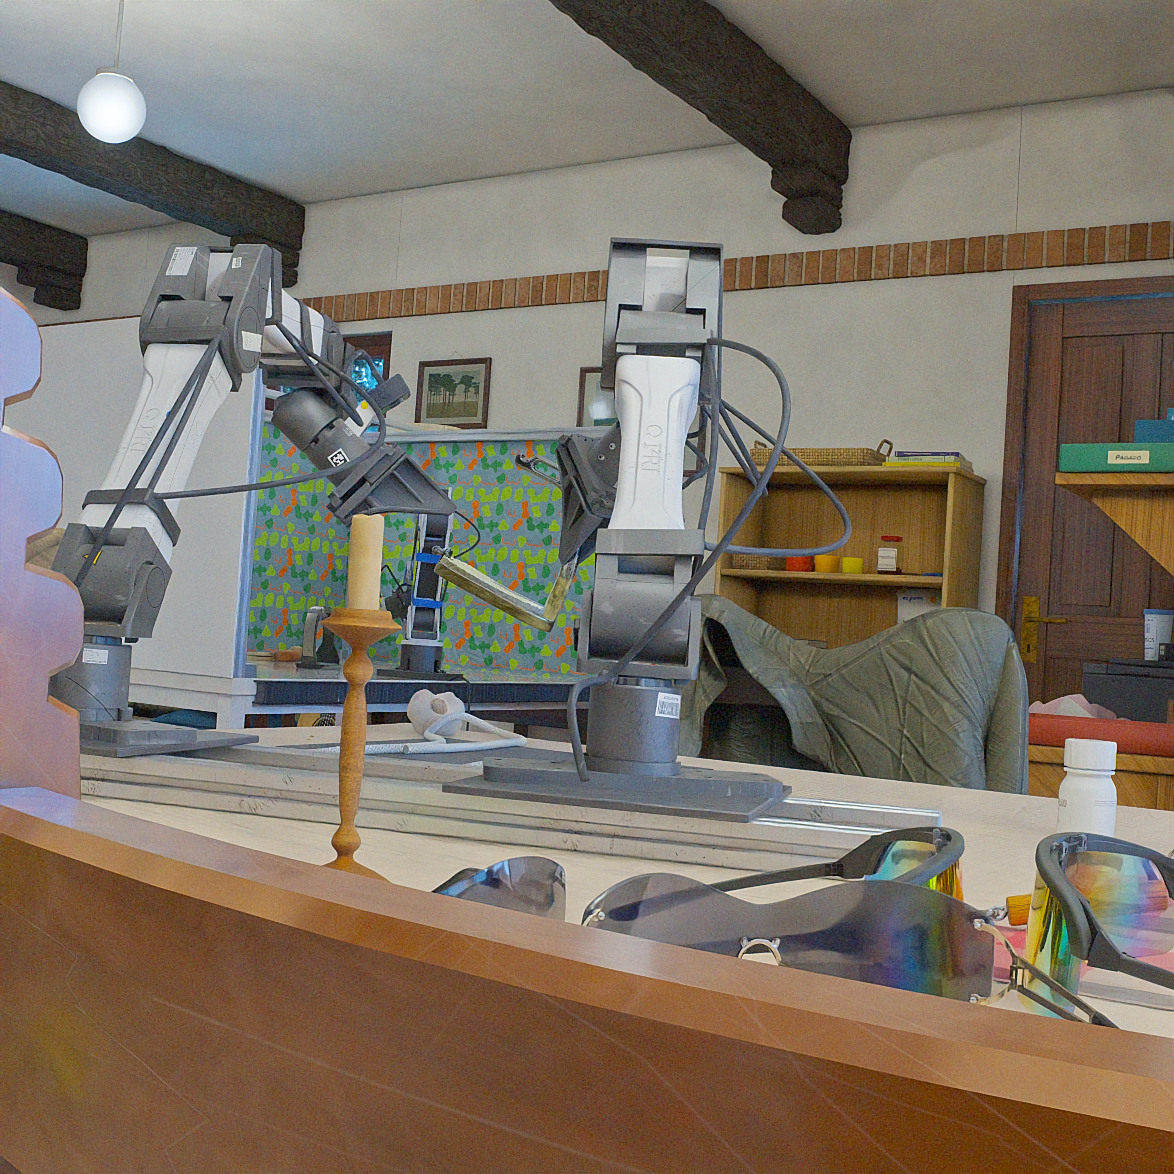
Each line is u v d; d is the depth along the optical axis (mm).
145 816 912
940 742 1861
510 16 3958
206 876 169
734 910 502
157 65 4475
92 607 1083
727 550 1000
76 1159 191
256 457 2637
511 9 3912
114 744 995
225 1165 166
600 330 5104
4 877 203
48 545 1553
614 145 4964
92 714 1054
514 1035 137
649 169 5036
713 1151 125
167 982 172
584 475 1453
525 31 4053
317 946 153
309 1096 155
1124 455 2495
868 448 4233
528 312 5277
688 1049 126
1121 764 2469
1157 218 4105
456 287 5439
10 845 200
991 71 4101
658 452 1041
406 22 4041
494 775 923
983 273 4373
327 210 5849
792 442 4681
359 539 702
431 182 5520
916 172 4507
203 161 5427
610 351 1114
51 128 4838
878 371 4536
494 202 5393
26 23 4193
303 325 1410
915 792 1416
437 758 1419
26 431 2971
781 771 1542
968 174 4416
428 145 5090
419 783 940
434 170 5370
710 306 1125
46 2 4036
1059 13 3693
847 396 4588
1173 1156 105
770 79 4072
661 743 941
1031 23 3766
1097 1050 115
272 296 1277
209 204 5467
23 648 232
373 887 166
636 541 984
